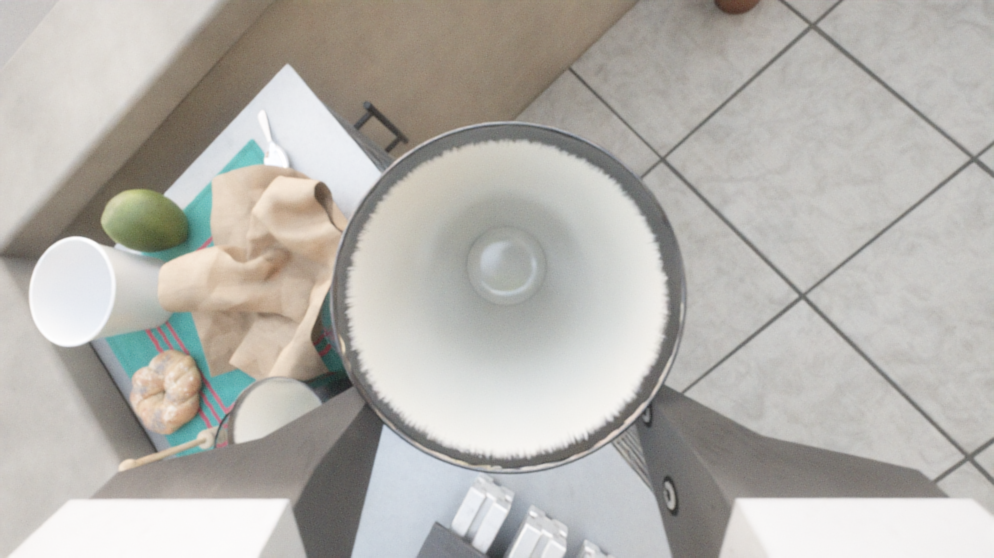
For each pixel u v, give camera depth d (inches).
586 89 47.88
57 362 19.39
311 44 24.05
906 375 40.14
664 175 45.69
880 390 40.55
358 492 3.98
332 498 3.40
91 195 21.44
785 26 44.08
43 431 19.17
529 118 49.02
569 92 48.25
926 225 40.53
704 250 44.44
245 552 2.42
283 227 16.09
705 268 44.31
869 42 42.41
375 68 28.70
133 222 17.61
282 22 21.95
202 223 20.11
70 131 19.87
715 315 43.85
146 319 18.92
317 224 16.39
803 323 42.20
